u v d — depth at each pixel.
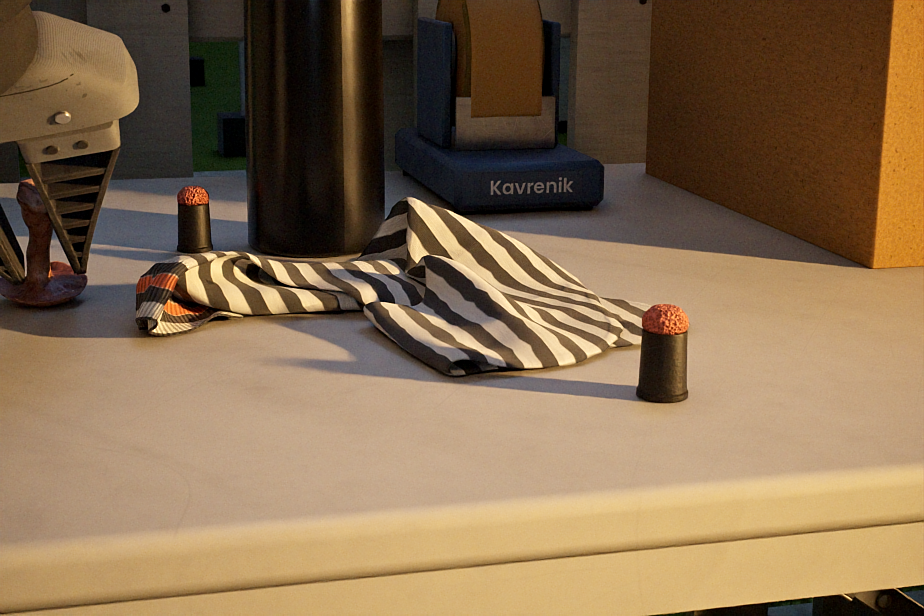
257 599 0.403
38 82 0.512
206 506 0.410
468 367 0.536
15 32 0.495
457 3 0.882
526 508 0.416
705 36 0.883
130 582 0.391
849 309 0.633
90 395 0.507
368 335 0.586
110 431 0.471
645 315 0.504
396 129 1.132
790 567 0.444
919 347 0.575
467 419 0.486
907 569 0.455
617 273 0.697
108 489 0.422
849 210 0.727
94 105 0.527
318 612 0.408
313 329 0.594
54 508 0.408
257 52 0.709
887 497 0.444
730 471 0.440
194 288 0.595
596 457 0.451
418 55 0.934
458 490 0.424
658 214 0.845
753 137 0.827
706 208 0.865
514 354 0.542
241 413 0.490
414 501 0.415
